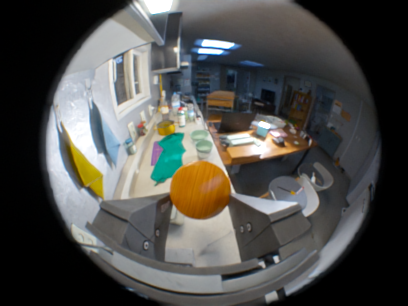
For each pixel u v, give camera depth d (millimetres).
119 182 355
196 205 99
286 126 1438
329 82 1318
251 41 1288
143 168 560
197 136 805
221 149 870
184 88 2591
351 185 704
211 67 4473
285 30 477
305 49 693
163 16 93
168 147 683
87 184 132
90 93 155
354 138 880
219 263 203
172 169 570
